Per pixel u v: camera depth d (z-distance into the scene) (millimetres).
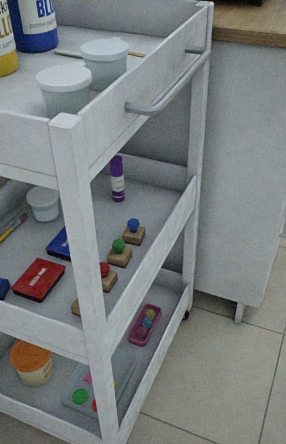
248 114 822
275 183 885
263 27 725
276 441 944
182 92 848
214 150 896
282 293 1257
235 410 998
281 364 1085
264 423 974
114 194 907
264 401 1013
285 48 729
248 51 755
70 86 485
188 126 887
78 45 735
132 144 968
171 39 577
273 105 793
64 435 855
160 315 1070
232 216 977
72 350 639
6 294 731
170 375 1067
